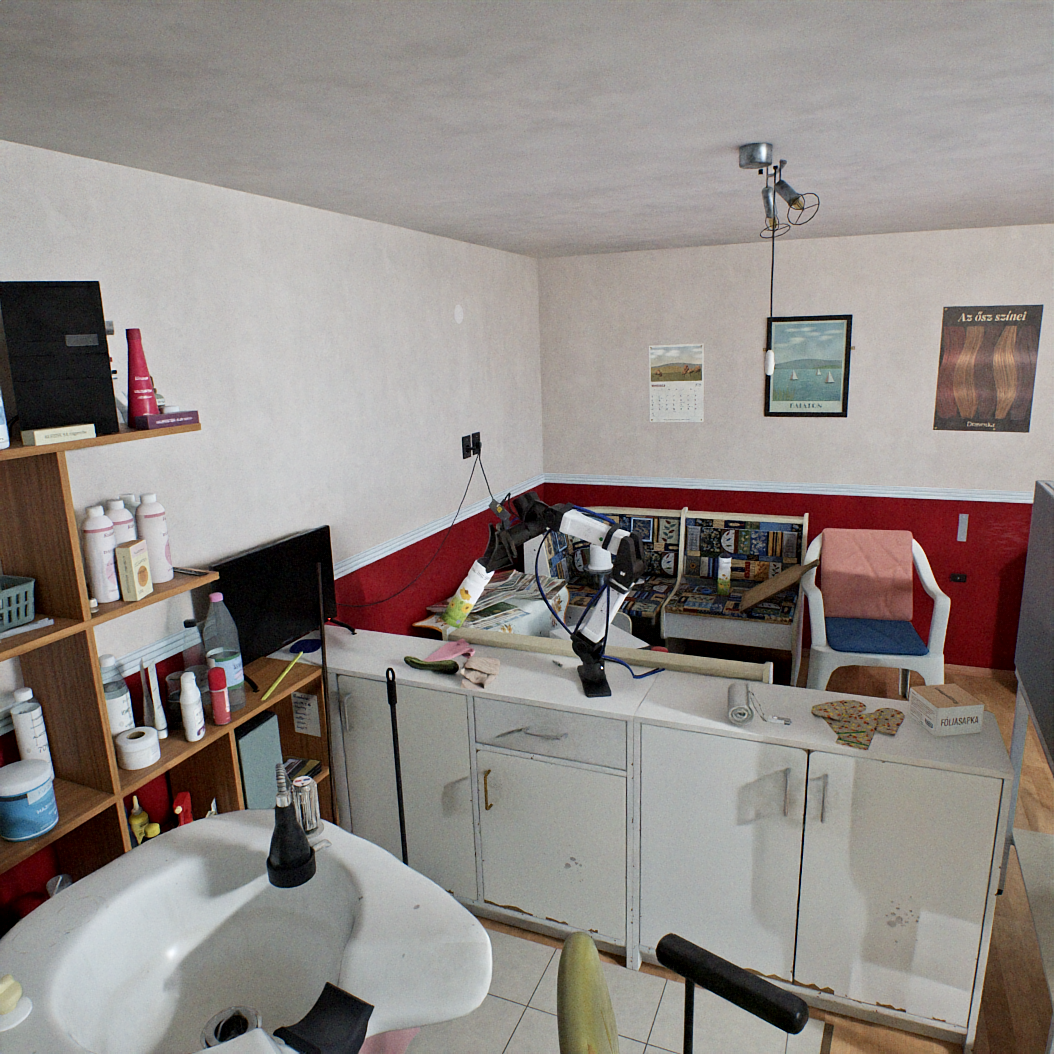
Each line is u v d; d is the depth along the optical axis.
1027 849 2.258
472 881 2.332
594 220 3.093
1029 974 2.081
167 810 2.172
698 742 1.943
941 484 3.841
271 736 2.179
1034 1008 1.971
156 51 1.207
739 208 2.897
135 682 2.051
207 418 2.232
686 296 4.131
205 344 2.208
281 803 1.176
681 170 2.221
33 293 1.538
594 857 2.140
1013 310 3.554
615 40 1.241
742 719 1.921
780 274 3.925
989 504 3.775
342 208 2.642
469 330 3.696
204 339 2.203
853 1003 1.930
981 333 3.631
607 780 2.070
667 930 2.099
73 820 1.601
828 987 1.947
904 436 3.861
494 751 2.194
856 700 2.031
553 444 4.613
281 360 2.506
